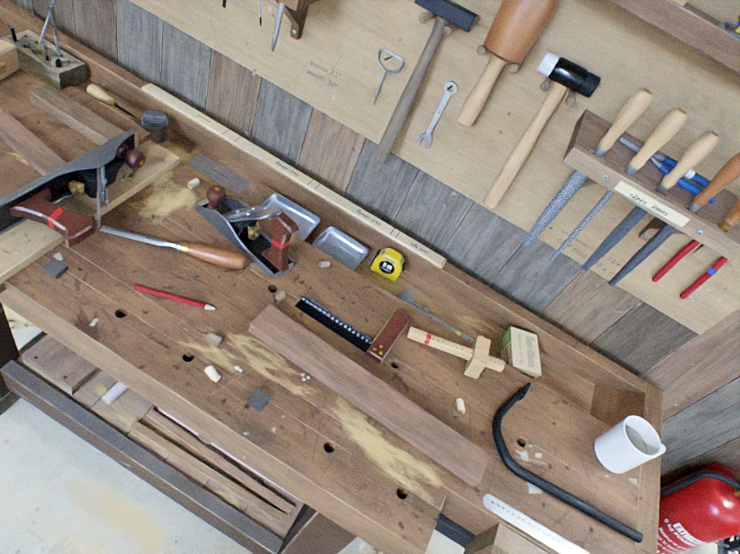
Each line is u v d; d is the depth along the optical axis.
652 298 1.077
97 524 1.392
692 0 0.753
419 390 0.970
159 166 1.092
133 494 1.467
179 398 0.820
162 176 1.100
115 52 1.350
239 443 0.826
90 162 0.953
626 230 0.856
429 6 0.880
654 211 0.797
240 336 0.919
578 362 1.195
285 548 1.156
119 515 1.423
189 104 1.351
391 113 1.076
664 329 1.155
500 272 1.254
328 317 1.003
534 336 1.174
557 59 0.846
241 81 1.236
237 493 1.360
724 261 0.929
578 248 1.081
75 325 0.832
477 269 1.278
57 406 1.352
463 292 1.215
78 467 1.464
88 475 1.460
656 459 1.051
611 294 1.159
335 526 0.948
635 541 0.909
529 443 0.974
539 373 1.107
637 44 0.817
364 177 1.254
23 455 1.437
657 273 0.995
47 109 1.051
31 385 1.363
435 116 1.028
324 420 0.870
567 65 0.842
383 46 0.997
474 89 0.900
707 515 1.230
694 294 1.031
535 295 1.250
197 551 1.430
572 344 1.186
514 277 1.245
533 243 1.166
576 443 1.011
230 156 1.269
